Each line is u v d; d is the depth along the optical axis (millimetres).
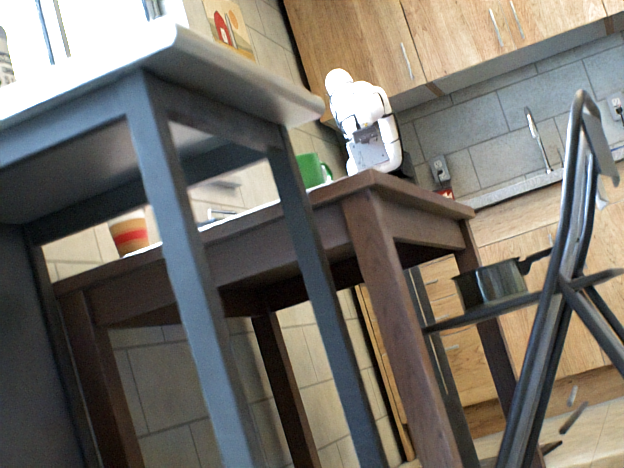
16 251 1886
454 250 2763
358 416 1698
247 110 1639
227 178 3167
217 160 1809
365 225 1828
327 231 1871
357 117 2844
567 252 2255
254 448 1231
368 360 4052
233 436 1225
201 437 2496
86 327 1997
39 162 1570
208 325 1242
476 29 4249
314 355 3474
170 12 3399
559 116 4449
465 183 4567
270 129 1725
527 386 1805
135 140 1287
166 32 1249
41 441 1762
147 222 2612
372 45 4390
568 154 1796
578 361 3806
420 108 4650
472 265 2745
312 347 3482
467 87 4586
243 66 1452
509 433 1806
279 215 1859
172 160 1286
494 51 4220
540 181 3848
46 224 1915
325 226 1872
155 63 1298
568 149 1797
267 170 3653
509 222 3917
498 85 4542
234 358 1265
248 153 1791
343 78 3004
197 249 1269
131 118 1291
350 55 4419
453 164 4589
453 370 3956
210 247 1943
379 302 1812
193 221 1286
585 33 4250
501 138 4526
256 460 1224
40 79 1304
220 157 1807
